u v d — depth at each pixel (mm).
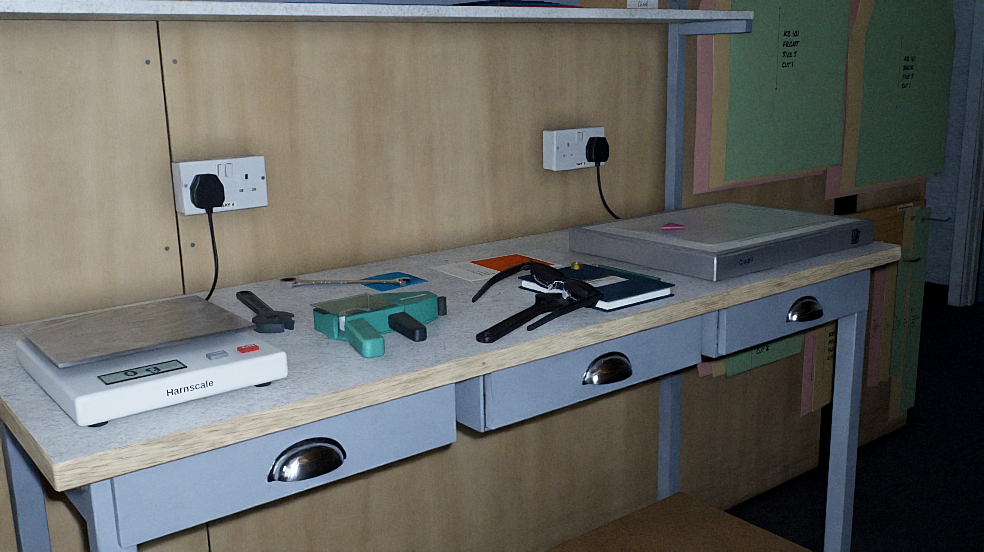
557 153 1985
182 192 1508
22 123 1388
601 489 2318
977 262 4735
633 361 1452
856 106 2578
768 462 2751
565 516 2254
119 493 987
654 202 2261
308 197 1694
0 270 1403
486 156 1926
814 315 1691
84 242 1470
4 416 1095
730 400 2585
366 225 1778
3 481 1456
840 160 2637
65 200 1442
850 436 1917
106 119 1459
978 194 4615
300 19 1518
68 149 1433
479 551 2100
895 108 2636
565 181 2072
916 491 2773
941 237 4749
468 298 1506
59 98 1413
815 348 2720
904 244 2931
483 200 1940
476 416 1307
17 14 1202
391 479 1915
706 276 1571
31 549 1413
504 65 1915
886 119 2617
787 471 2822
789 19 2277
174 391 1037
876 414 3094
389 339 1296
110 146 1470
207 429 1006
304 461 1094
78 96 1429
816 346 2657
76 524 1536
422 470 1961
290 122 1648
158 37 1493
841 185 2598
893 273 2851
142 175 1507
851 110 2567
